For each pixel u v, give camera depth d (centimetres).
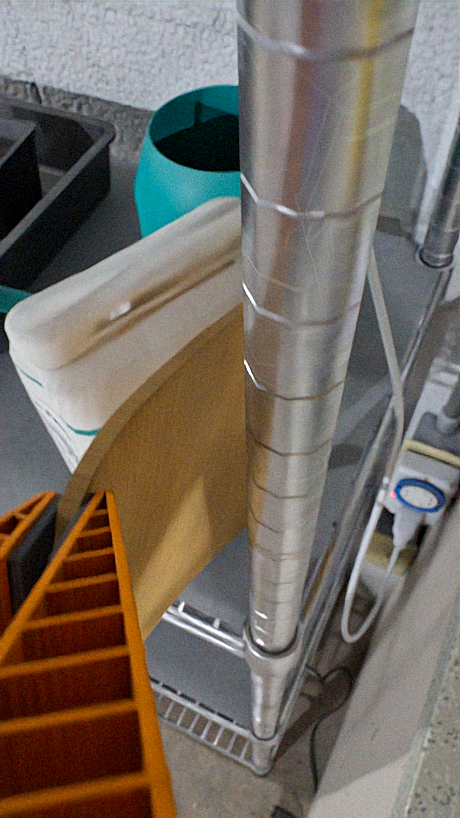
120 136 60.9
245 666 70.1
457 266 55.4
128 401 15.1
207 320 26.5
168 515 22.8
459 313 59.3
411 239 55.4
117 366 25.0
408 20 8.1
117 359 25.1
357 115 8.7
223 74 50.9
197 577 36.7
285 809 106.8
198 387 20.1
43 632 7.5
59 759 5.8
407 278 49.3
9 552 10.0
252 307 12.8
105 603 8.8
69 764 5.8
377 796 45.6
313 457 16.8
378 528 91.4
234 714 67.5
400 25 8.0
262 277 11.7
